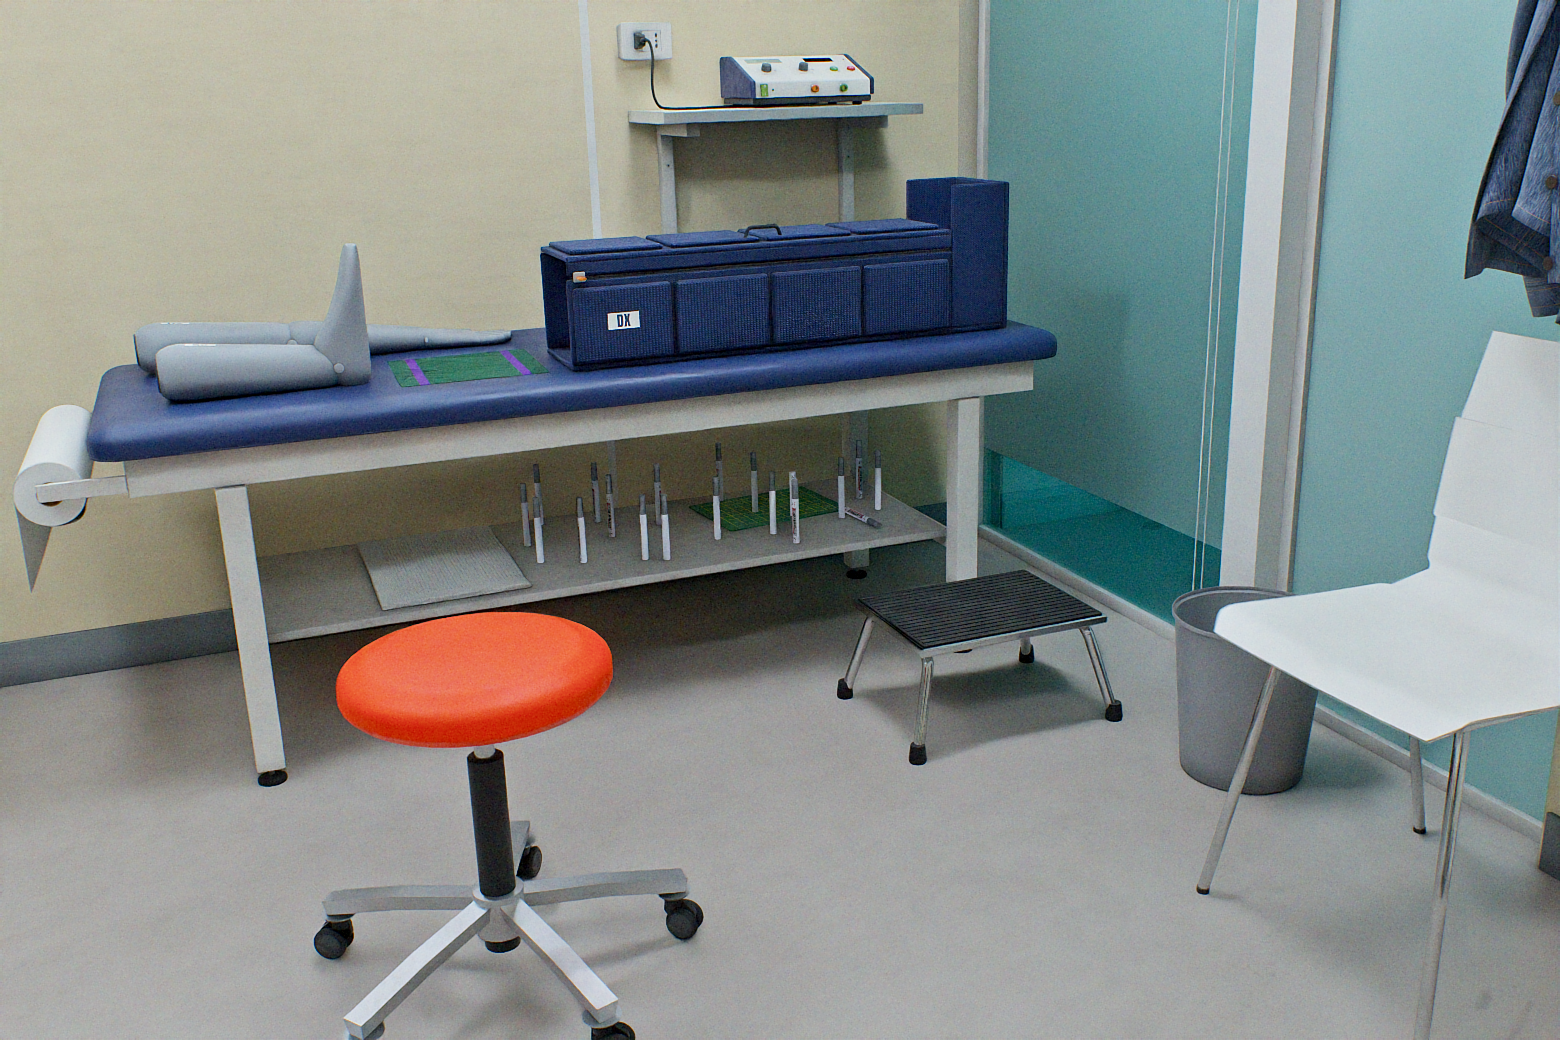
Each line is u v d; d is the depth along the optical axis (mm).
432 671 1832
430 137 3135
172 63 2907
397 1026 1938
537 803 2528
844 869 2292
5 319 2914
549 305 2820
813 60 3280
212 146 2975
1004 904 2183
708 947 2096
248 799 2571
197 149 2966
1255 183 2635
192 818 2509
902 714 2840
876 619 2766
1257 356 2693
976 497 3036
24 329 2931
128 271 2977
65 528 3061
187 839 2439
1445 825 1782
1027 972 2017
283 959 2095
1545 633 1962
